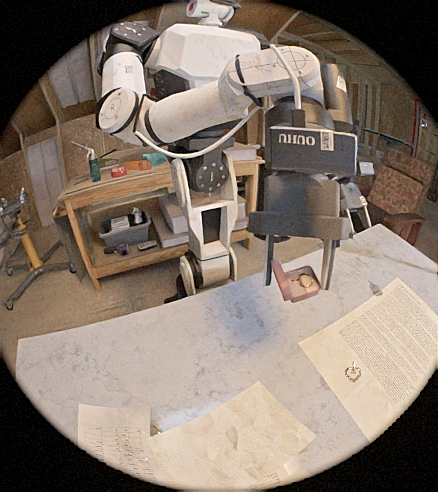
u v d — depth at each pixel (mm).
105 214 2660
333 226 211
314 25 1406
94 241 1690
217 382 314
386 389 249
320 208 215
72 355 321
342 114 193
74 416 216
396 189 1621
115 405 257
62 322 1224
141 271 1741
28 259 1475
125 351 352
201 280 744
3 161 1625
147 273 1722
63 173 2265
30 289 1440
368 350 333
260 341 382
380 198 1803
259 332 400
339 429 214
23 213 2157
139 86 307
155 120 265
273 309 447
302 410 259
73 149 2241
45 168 2120
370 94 2679
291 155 144
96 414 233
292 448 203
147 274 1712
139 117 266
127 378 305
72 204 1127
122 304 1435
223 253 735
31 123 1775
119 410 245
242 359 351
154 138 292
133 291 1549
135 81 296
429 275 493
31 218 2265
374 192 1876
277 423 245
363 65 2314
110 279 1644
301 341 375
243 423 249
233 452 207
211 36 315
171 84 396
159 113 259
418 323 355
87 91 1817
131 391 286
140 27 281
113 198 1247
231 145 560
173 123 264
